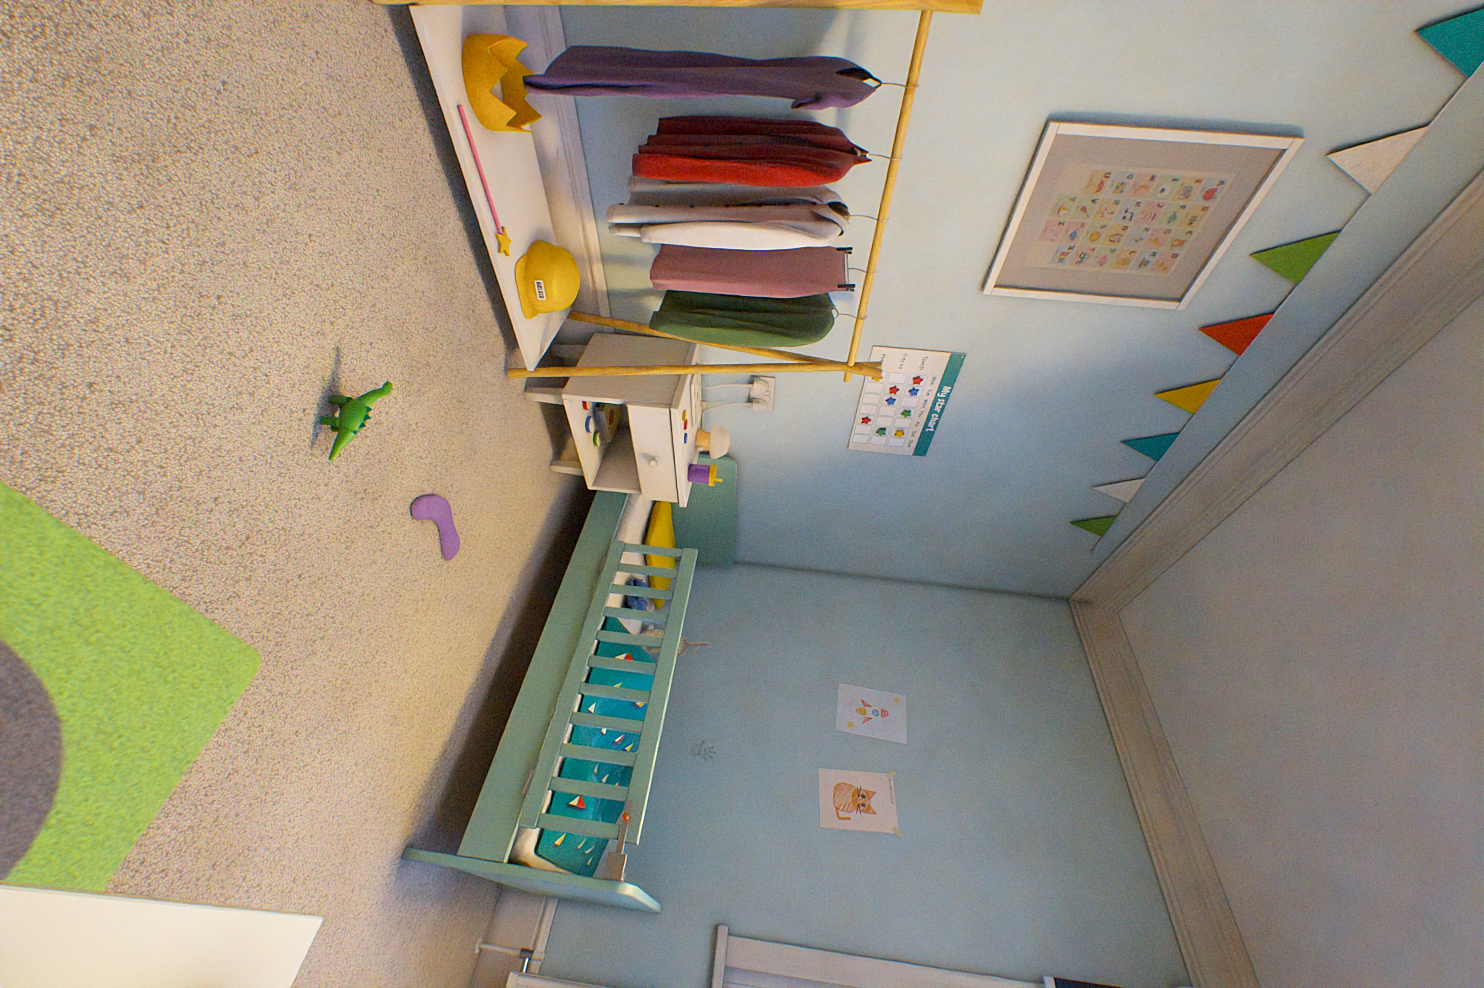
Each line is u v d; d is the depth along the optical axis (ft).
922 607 8.605
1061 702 7.639
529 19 3.900
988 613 8.555
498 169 3.977
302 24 2.622
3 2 1.632
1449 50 3.457
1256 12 3.468
